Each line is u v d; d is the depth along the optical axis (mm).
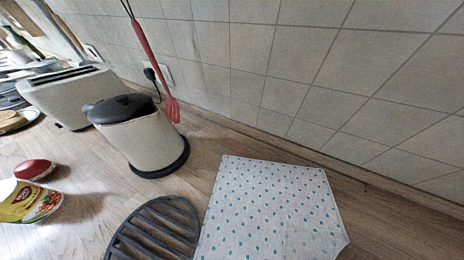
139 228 274
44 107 411
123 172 383
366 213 305
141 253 258
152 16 354
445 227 286
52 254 257
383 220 295
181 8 298
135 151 290
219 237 274
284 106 333
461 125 199
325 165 391
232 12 252
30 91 379
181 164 389
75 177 372
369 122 259
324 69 239
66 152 435
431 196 290
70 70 489
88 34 606
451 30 152
